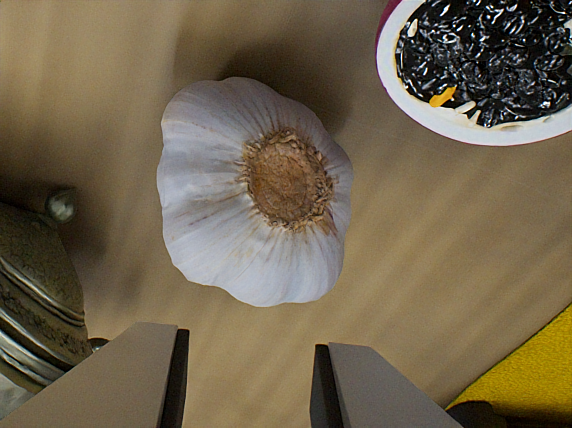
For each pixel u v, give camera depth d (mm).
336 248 169
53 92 217
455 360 268
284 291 167
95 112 219
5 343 193
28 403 86
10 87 219
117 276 274
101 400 88
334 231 169
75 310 224
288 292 168
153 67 203
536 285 232
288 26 185
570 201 206
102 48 202
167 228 175
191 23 190
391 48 151
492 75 152
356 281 248
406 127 200
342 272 247
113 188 241
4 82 218
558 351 250
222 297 270
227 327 283
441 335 259
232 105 172
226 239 162
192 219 167
